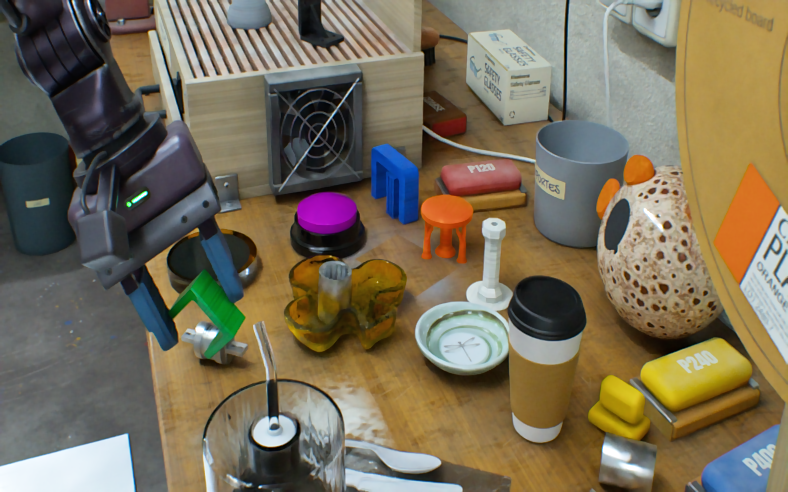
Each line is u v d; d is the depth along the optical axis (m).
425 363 0.815
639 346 0.844
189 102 1.001
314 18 1.122
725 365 0.761
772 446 0.679
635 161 0.823
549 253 0.982
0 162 2.708
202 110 1.011
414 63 1.089
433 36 1.457
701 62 0.341
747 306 0.333
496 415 0.758
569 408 0.768
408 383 0.791
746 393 0.765
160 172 0.587
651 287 0.783
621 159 0.959
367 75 1.072
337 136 1.158
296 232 0.974
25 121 3.175
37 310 2.578
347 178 1.082
